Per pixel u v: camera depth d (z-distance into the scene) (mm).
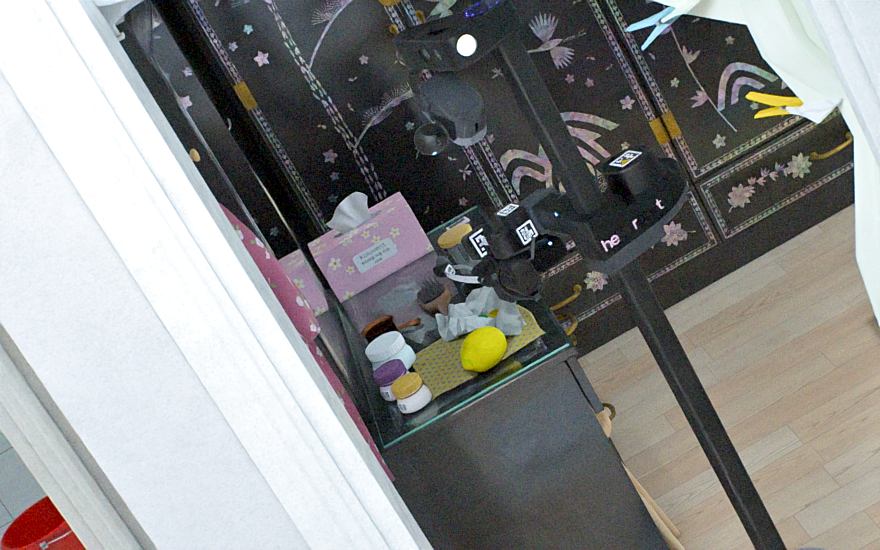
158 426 1907
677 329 4551
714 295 4616
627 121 4452
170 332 1858
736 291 4573
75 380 1874
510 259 2860
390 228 3783
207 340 1863
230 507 1953
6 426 3124
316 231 5097
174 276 1835
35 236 1817
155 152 1807
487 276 2937
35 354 1858
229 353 1875
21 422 3118
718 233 4595
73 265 1834
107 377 1880
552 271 4547
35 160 1792
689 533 3707
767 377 4112
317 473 1939
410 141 4372
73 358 1866
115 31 2754
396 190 4406
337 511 1958
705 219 4574
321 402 1927
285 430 1916
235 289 1868
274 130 4304
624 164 2612
